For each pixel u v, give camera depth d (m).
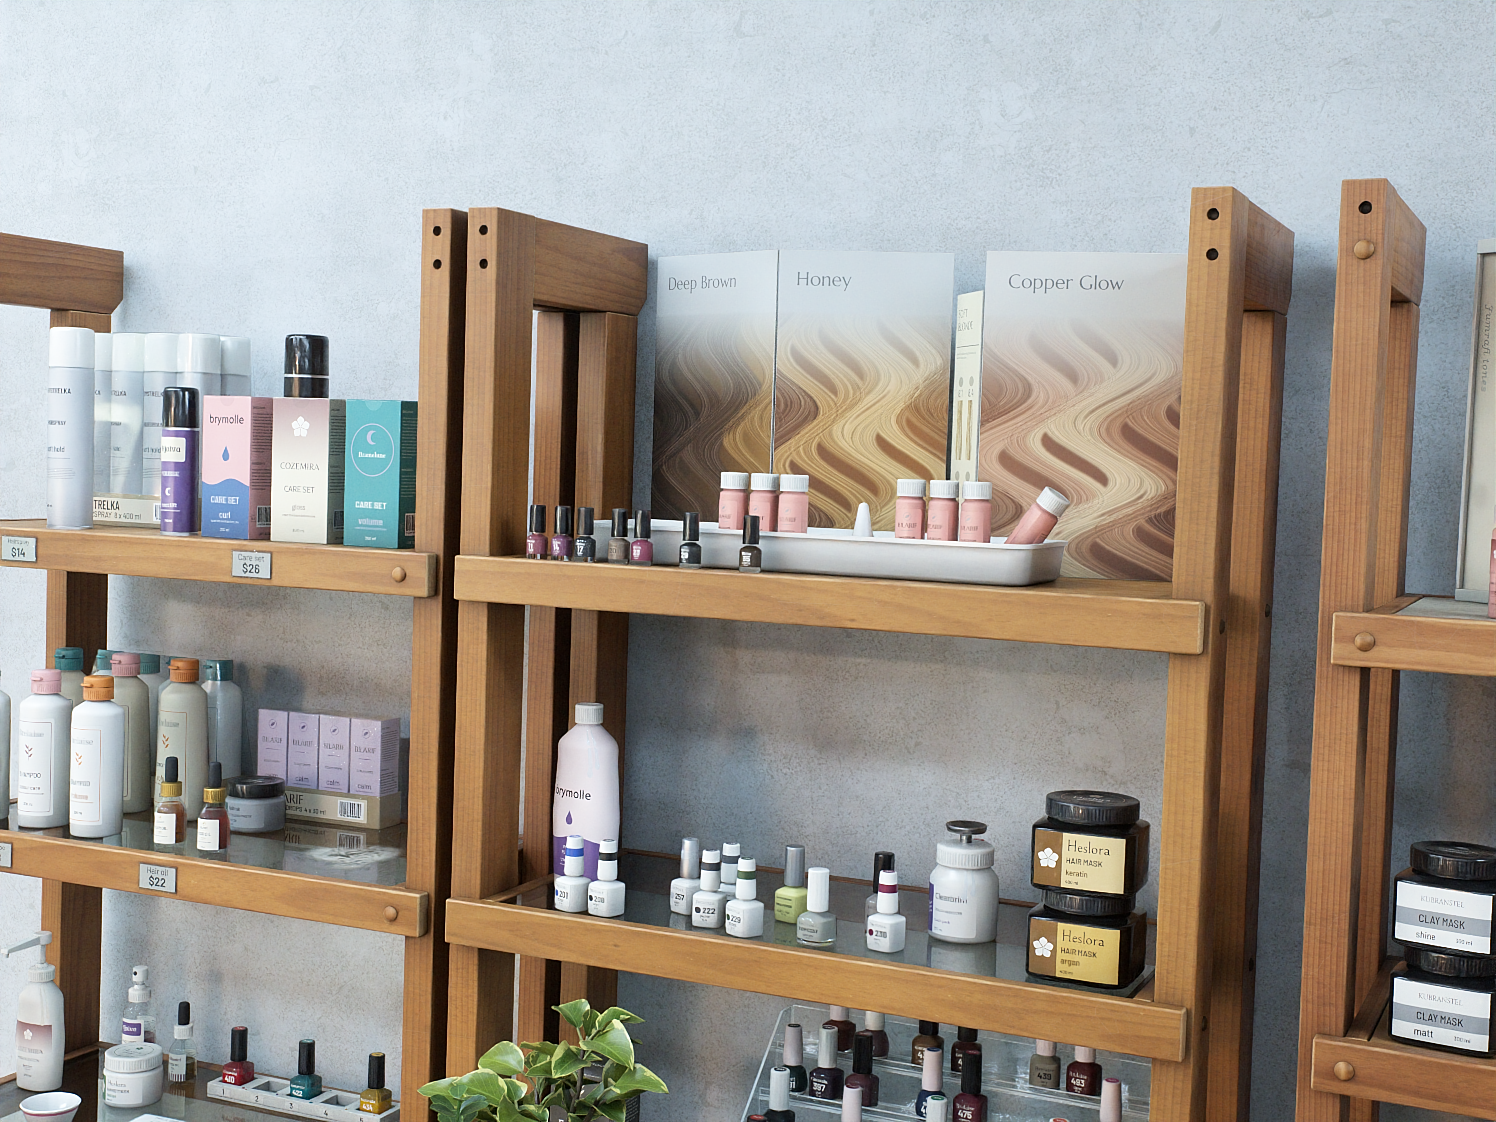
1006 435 1.963
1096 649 2.056
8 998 2.734
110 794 2.233
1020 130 2.070
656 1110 2.303
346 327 2.450
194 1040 2.596
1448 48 1.888
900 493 1.843
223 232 2.526
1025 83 2.066
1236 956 1.892
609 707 2.215
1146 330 1.936
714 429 2.128
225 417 2.154
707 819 2.259
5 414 2.697
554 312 2.189
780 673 2.213
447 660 2.005
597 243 2.133
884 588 1.762
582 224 2.300
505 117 2.339
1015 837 2.102
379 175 2.420
